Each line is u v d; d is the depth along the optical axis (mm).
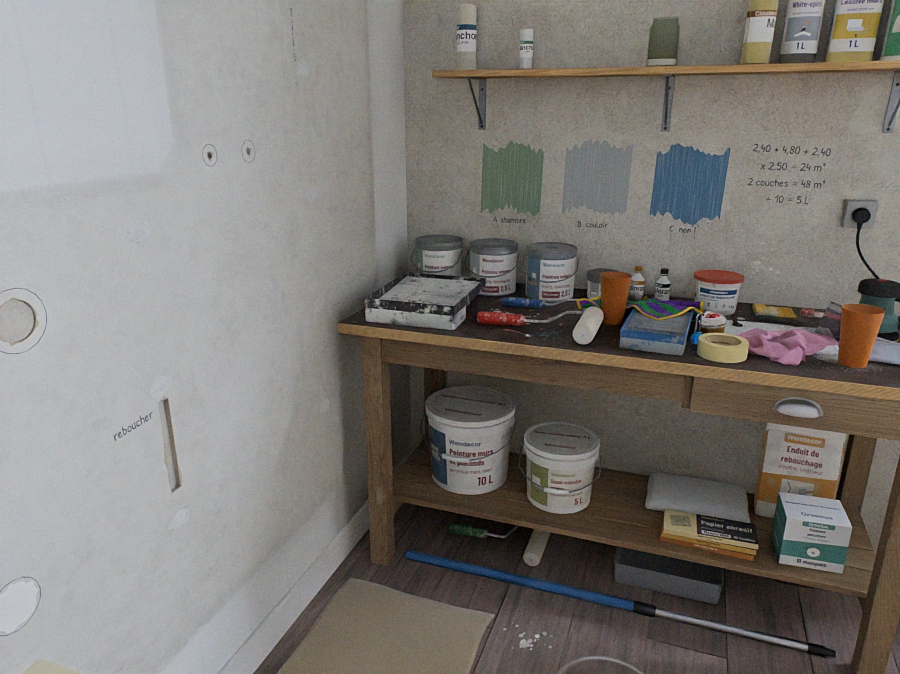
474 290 1980
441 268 2179
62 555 1170
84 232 1136
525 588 2057
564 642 1855
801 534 1790
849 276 1975
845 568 1815
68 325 1127
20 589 1102
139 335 1274
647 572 2031
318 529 2021
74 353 1144
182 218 1345
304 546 1953
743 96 1925
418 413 2612
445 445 2101
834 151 1893
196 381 1437
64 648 1198
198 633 1543
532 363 1786
